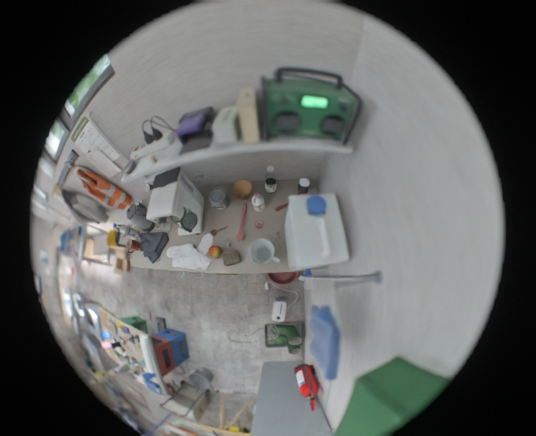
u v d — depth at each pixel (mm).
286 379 918
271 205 903
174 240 865
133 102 256
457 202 92
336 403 337
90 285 1560
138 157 448
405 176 232
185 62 200
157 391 495
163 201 571
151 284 1621
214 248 770
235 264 806
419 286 191
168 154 432
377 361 248
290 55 230
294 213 541
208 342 1386
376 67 139
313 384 627
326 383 560
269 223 869
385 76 137
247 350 1354
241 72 296
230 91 370
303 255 493
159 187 589
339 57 199
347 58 192
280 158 765
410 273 229
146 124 397
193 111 381
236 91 374
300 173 897
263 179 955
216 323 1469
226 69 275
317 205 523
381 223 356
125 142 430
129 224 1439
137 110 304
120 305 1487
